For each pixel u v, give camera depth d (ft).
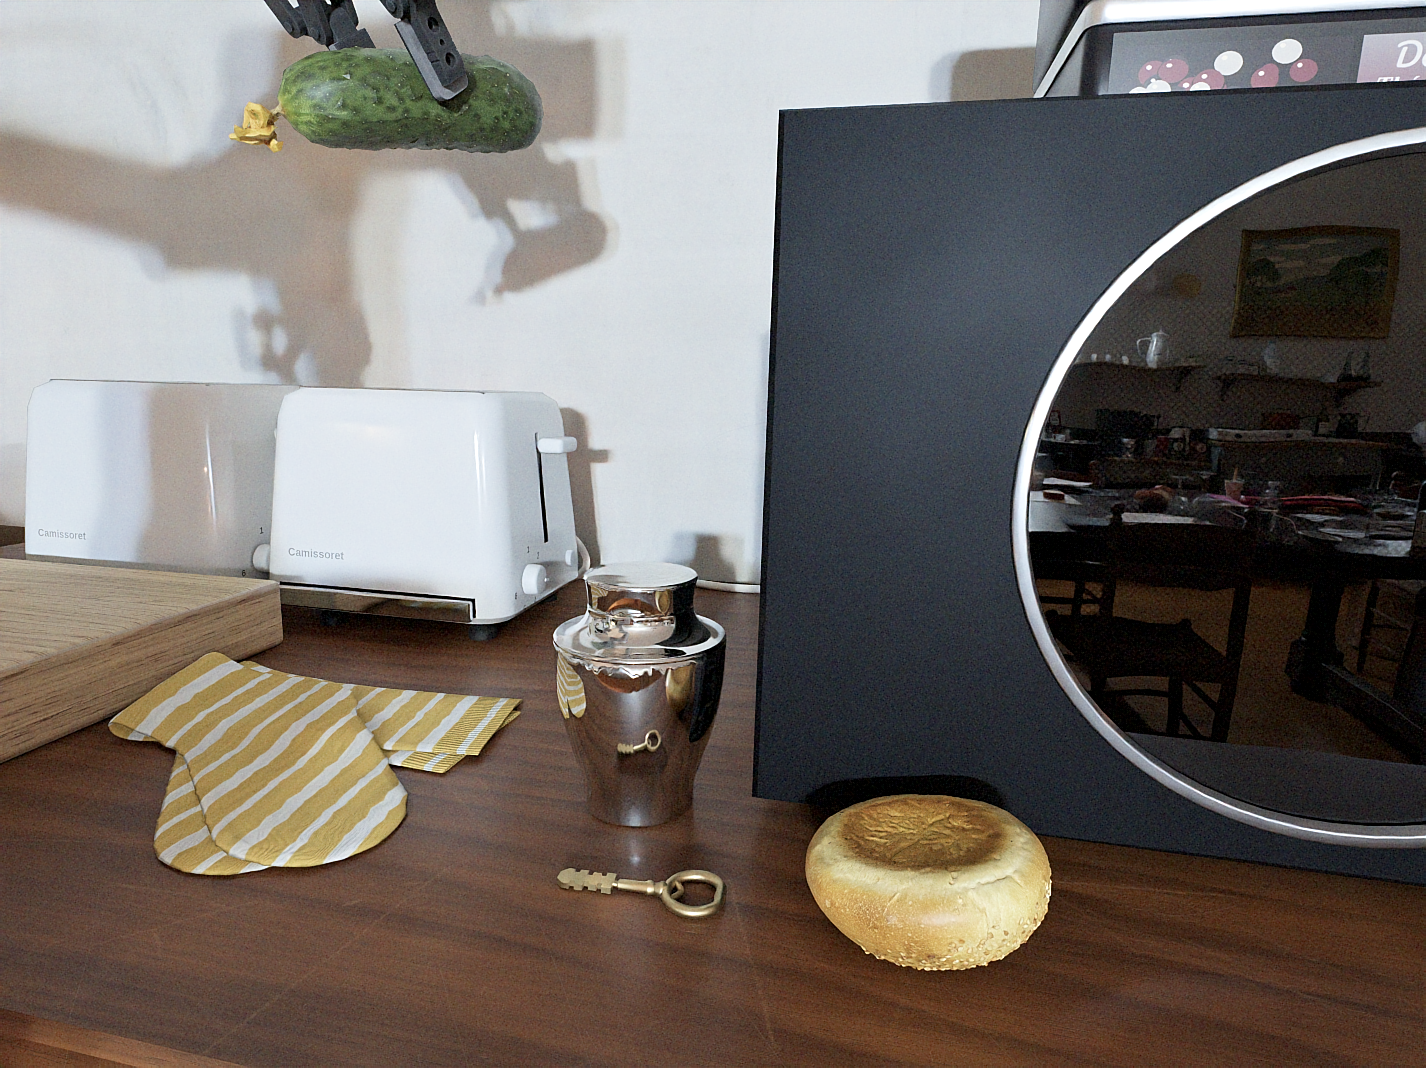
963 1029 0.734
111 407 1.890
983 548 0.925
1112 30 1.042
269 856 0.949
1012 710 0.950
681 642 1.013
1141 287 0.875
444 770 1.186
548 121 2.295
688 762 1.047
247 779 1.125
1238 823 0.917
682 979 0.787
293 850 0.962
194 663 1.417
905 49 2.065
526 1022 0.729
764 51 2.139
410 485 1.747
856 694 0.988
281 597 1.822
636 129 2.246
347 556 1.797
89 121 2.617
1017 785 0.964
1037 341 0.874
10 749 1.182
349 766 1.173
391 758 1.216
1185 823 0.930
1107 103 0.821
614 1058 0.692
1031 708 0.945
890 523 0.943
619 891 0.921
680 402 2.355
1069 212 0.846
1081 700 0.923
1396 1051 0.723
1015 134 0.844
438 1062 0.683
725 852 1.005
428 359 2.504
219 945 0.817
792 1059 0.696
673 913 0.885
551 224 2.345
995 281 0.873
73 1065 0.698
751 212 2.218
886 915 0.746
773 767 1.029
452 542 1.738
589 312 2.367
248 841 0.974
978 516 0.920
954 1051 0.709
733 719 1.410
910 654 0.965
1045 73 1.308
